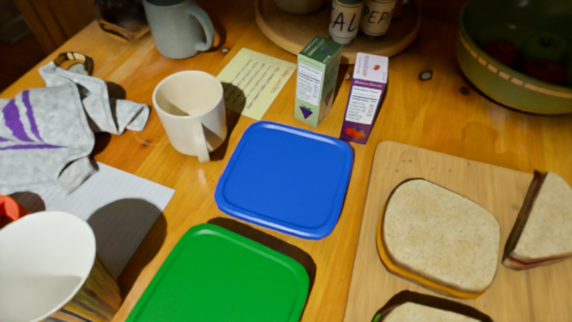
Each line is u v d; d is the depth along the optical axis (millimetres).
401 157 454
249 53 600
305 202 381
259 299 319
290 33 588
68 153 437
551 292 354
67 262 336
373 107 428
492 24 595
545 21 578
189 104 476
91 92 507
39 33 1432
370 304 343
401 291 351
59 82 522
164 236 397
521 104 476
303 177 401
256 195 385
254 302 318
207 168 455
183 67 575
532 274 365
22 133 431
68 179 429
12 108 432
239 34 634
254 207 376
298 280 329
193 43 568
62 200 420
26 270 304
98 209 414
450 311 310
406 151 460
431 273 329
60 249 321
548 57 522
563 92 432
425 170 442
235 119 508
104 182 437
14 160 431
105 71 564
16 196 422
